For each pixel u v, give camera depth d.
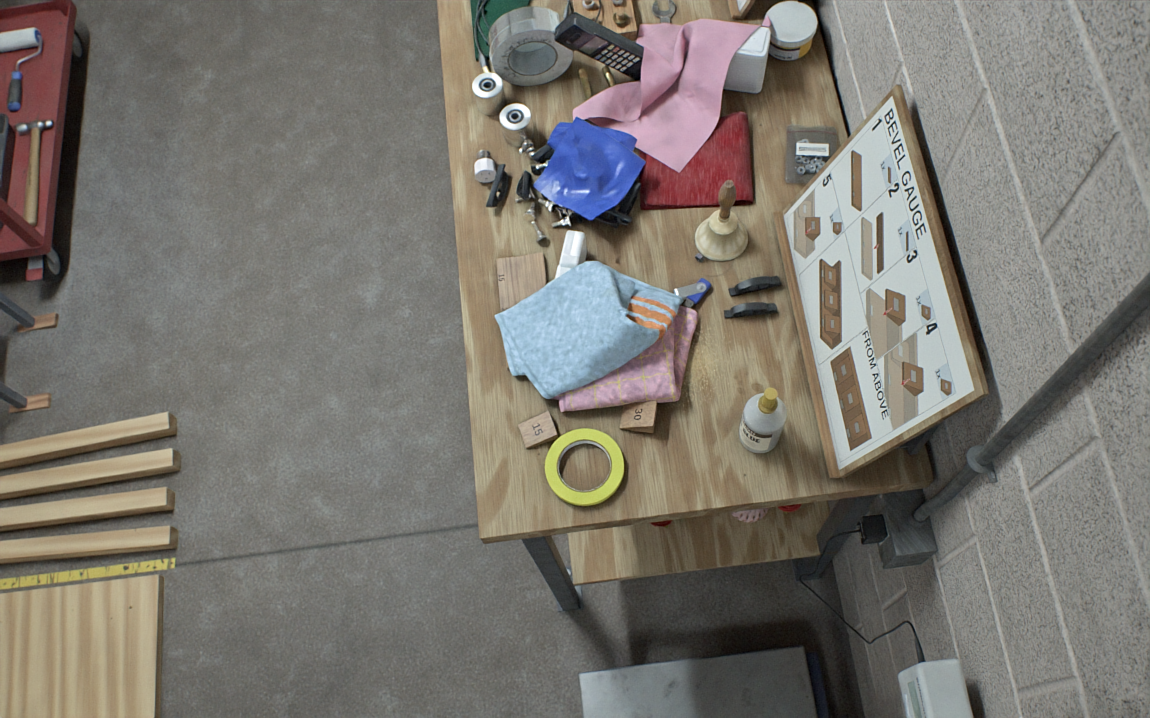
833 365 1.448
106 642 2.312
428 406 2.498
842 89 1.677
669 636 2.255
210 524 2.427
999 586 1.260
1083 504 0.996
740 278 1.566
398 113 2.826
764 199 1.614
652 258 1.590
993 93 1.079
